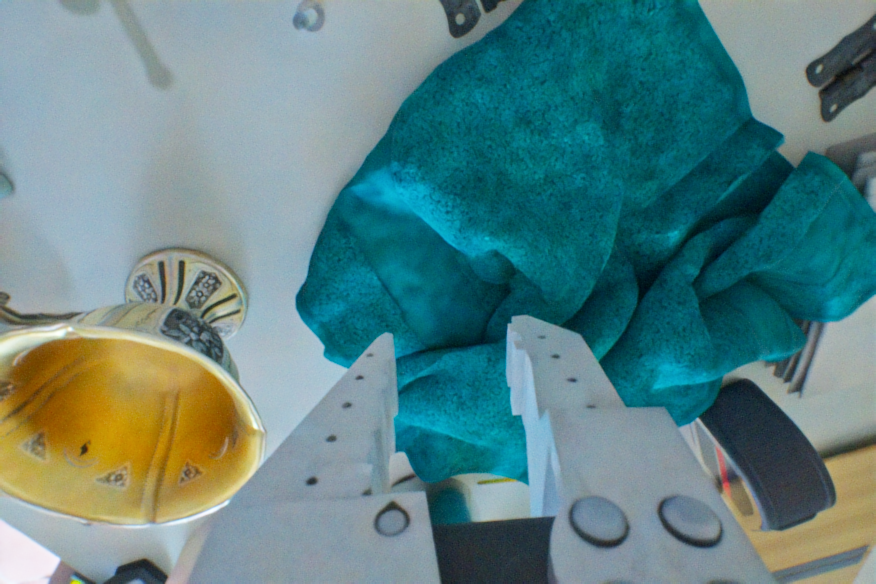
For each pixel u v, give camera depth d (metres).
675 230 0.213
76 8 0.156
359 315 0.220
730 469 0.285
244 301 0.221
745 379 0.303
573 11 0.157
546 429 0.070
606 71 0.183
